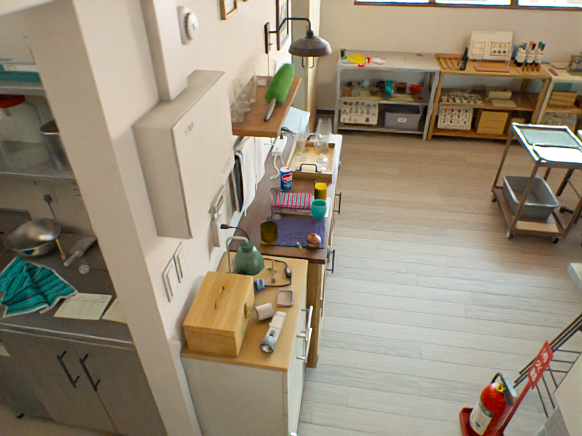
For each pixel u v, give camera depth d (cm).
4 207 206.5
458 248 321.3
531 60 430.1
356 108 484.6
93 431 208.5
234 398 150.1
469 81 487.9
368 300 278.8
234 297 140.7
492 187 366.5
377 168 423.7
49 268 179.6
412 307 273.4
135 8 93.1
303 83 410.7
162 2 98.1
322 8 468.4
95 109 85.0
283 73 177.4
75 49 78.1
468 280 293.1
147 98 102.4
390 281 293.0
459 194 383.2
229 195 182.2
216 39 147.7
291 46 220.3
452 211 361.4
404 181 402.7
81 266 180.5
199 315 134.5
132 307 121.6
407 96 465.5
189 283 142.8
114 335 153.2
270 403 148.1
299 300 157.3
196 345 136.8
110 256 110.2
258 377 139.6
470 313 268.7
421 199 377.0
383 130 475.3
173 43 106.0
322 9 469.0
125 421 188.8
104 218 102.5
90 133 88.6
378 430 208.0
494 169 420.5
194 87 116.9
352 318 266.4
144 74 99.8
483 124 460.5
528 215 329.5
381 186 395.6
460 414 210.9
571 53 452.9
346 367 237.5
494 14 443.8
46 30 76.8
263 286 158.6
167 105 105.9
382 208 366.0
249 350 139.3
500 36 446.3
